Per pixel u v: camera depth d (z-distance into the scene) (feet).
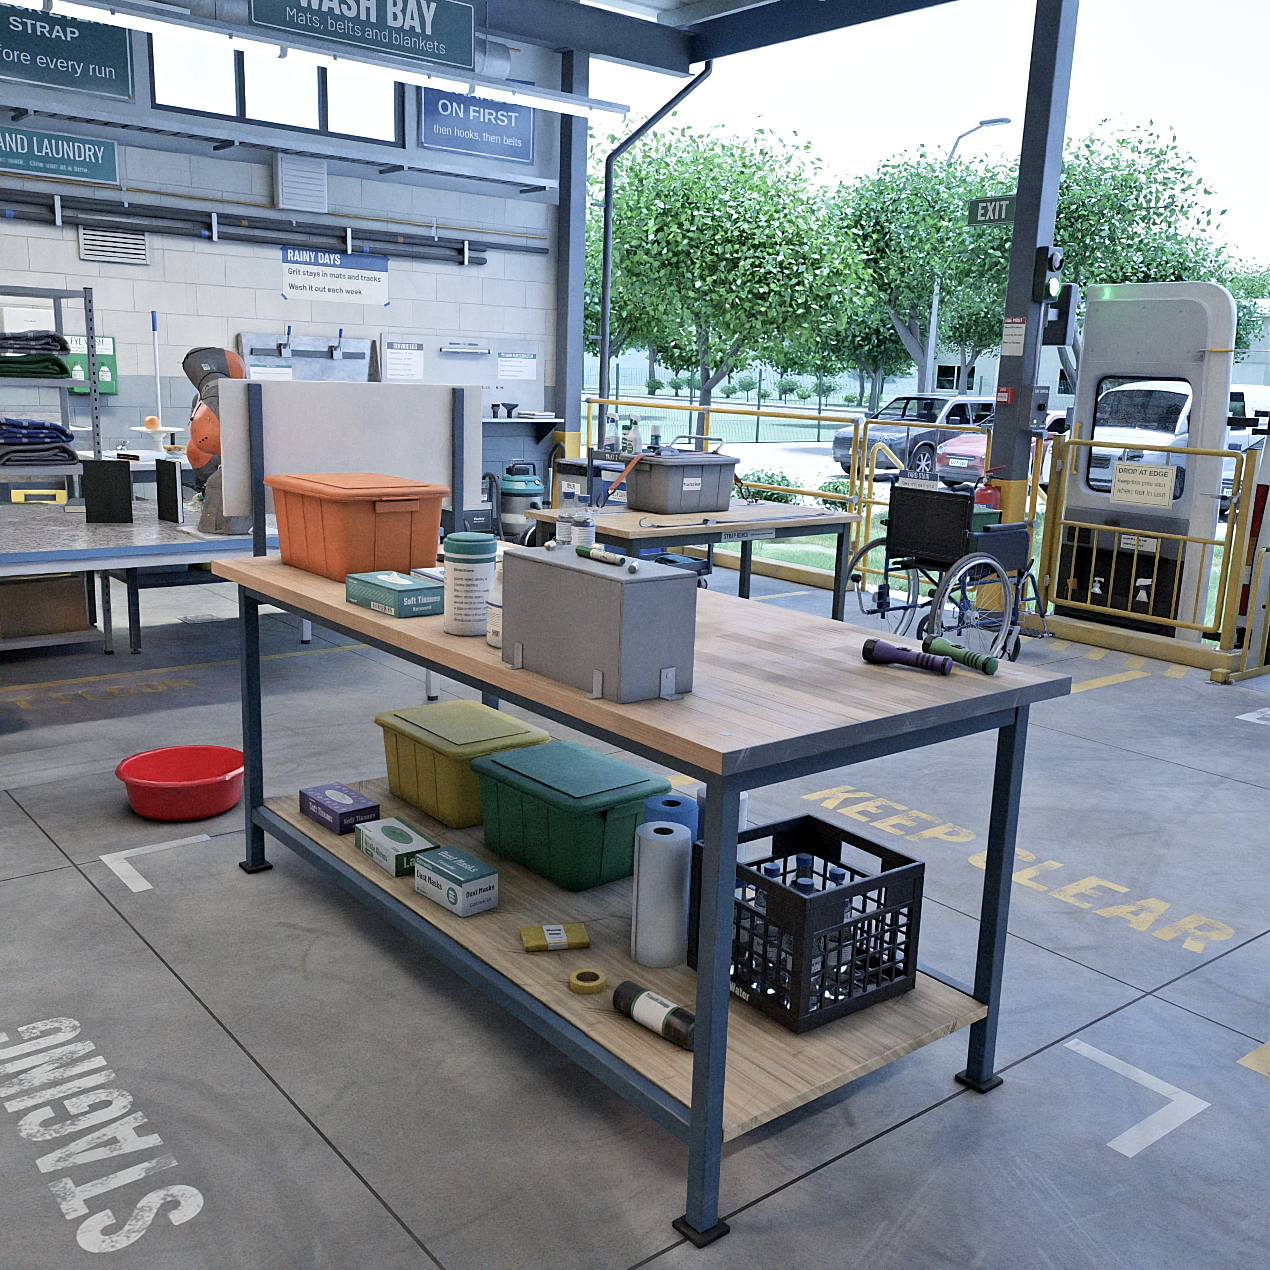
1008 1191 7.400
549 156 32.678
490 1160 7.490
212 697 17.104
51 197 25.250
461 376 31.881
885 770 15.035
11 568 13.667
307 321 29.154
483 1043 8.746
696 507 17.521
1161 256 56.237
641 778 10.153
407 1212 7.021
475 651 7.954
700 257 56.294
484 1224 6.945
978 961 8.326
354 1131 7.723
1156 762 15.771
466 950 8.774
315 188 28.373
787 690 7.276
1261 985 10.054
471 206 31.245
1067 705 18.343
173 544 14.668
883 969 8.585
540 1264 6.659
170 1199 7.070
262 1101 8.000
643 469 17.265
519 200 32.061
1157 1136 7.998
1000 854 8.098
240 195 27.695
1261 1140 8.014
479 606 8.337
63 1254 6.638
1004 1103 8.278
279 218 28.319
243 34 22.878
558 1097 8.144
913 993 8.409
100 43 25.622
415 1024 8.962
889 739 7.137
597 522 16.127
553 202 33.005
